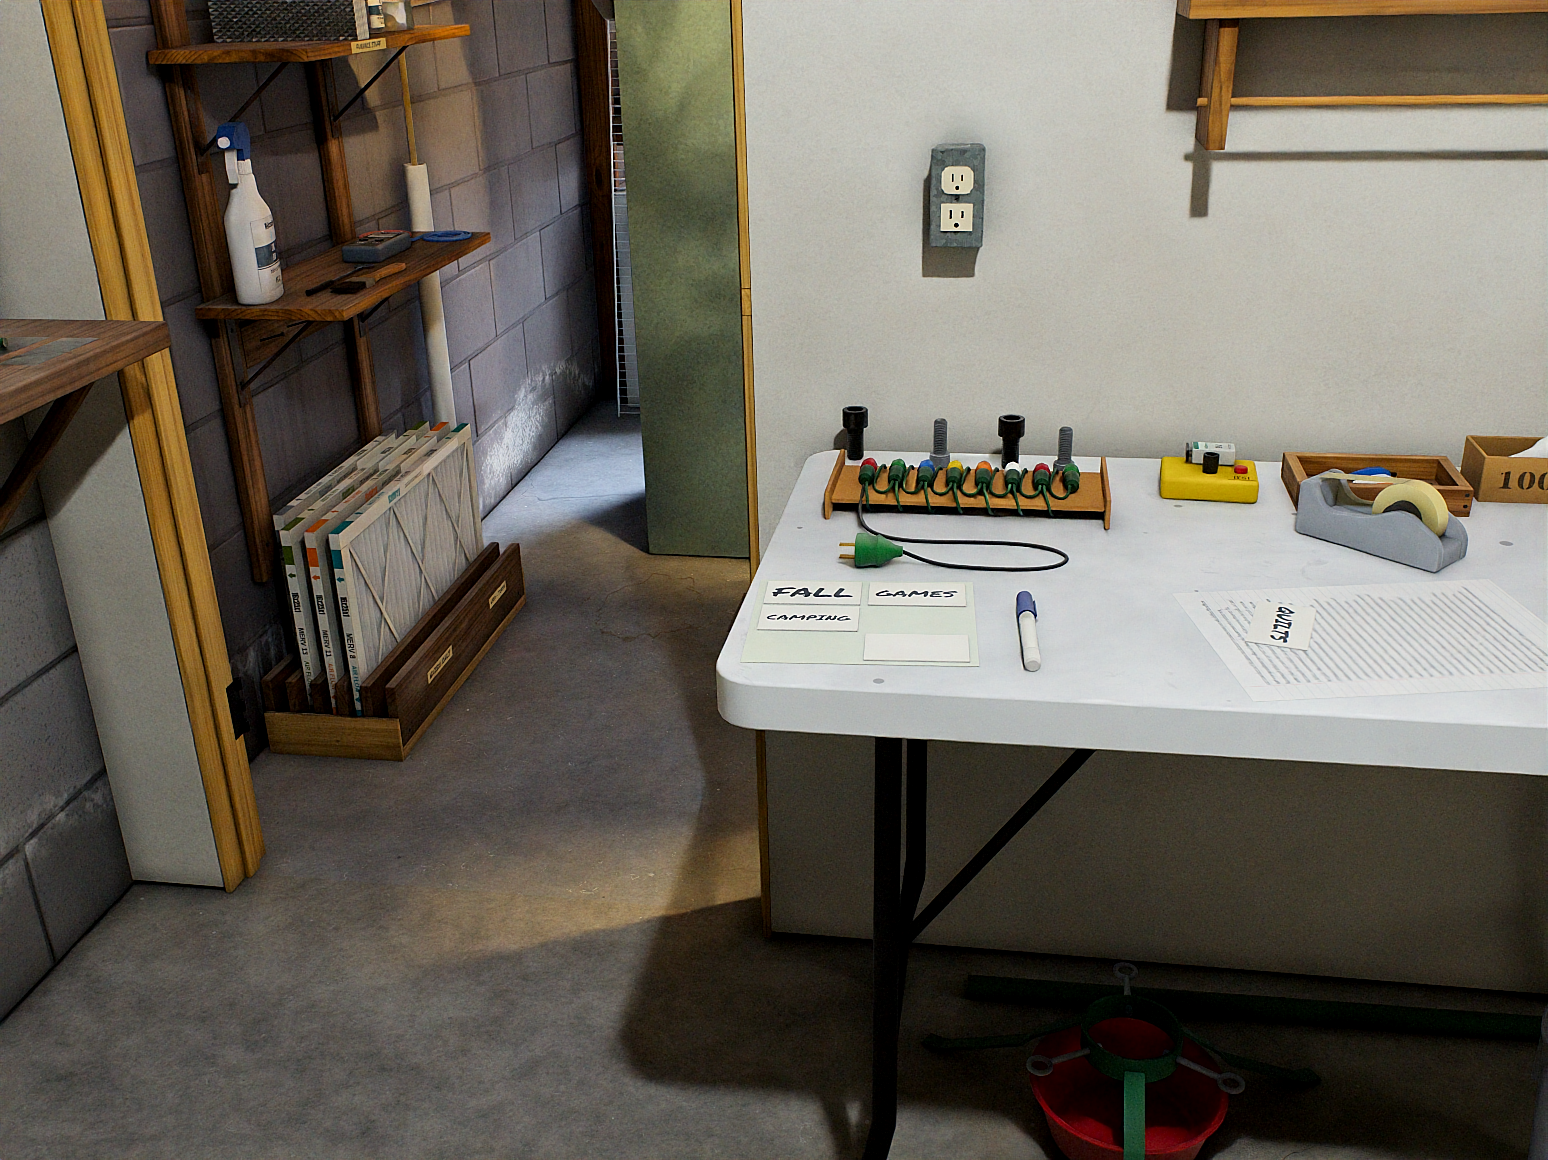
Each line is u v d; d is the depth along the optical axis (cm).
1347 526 141.9
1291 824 187.0
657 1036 189.3
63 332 171.6
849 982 198.2
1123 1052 177.3
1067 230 162.6
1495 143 152.1
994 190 162.2
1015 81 157.3
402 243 267.0
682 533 337.1
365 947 207.9
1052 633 126.8
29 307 187.3
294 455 267.6
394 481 267.0
